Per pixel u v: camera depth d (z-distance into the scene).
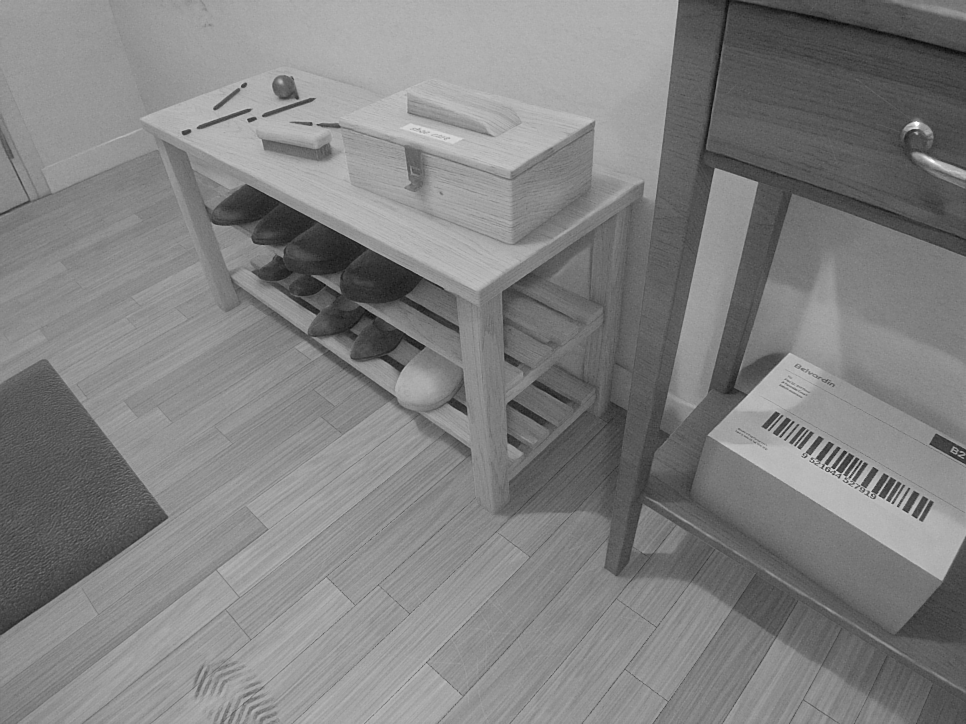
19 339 1.415
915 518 0.635
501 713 0.809
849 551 0.654
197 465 1.128
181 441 1.171
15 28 1.679
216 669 0.856
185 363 1.332
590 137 0.813
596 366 1.109
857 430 0.727
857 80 0.385
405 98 0.882
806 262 0.805
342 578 0.960
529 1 0.871
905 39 0.354
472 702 0.821
